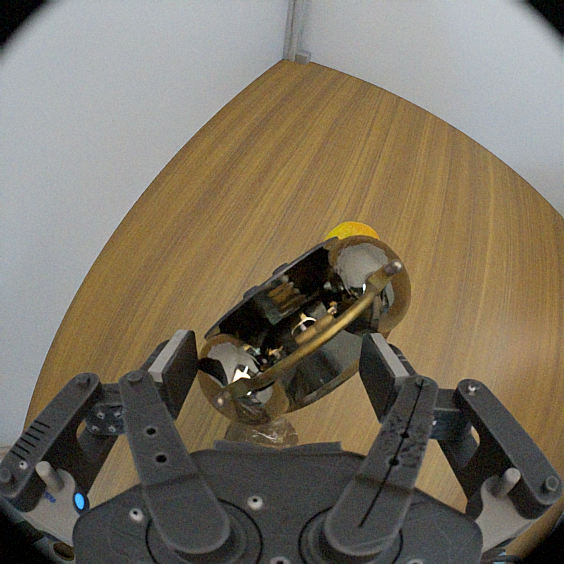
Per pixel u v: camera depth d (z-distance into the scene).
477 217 0.417
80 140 0.211
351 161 0.421
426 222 0.397
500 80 0.332
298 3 0.367
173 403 0.090
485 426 0.056
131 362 0.295
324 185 0.399
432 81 0.435
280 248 0.359
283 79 0.488
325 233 0.372
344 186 0.402
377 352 0.102
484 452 0.053
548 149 0.376
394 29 0.366
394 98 0.507
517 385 0.323
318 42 0.470
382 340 0.112
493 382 0.323
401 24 0.348
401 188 0.414
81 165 0.232
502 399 0.315
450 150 0.469
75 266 0.293
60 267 0.265
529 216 0.446
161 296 0.325
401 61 0.430
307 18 0.418
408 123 0.479
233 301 0.332
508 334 0.350
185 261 0.342
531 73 0.264
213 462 0.052
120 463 0.249
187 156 0.397
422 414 0.060
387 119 0.474
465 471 0.058
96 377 0.074
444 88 0.434
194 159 0.396
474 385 0.072
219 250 0.351
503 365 0.333
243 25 0.325
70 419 0.054
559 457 0.272
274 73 0.495
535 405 0.312
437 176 0.436
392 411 0.062
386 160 0.431
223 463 0.052
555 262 0.418
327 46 0.472
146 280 0.329
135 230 0.349
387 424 0.057
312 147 0.423
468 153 0.477
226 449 0.058
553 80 0.234
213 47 0.309
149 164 0.349
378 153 0.435
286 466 0.052
